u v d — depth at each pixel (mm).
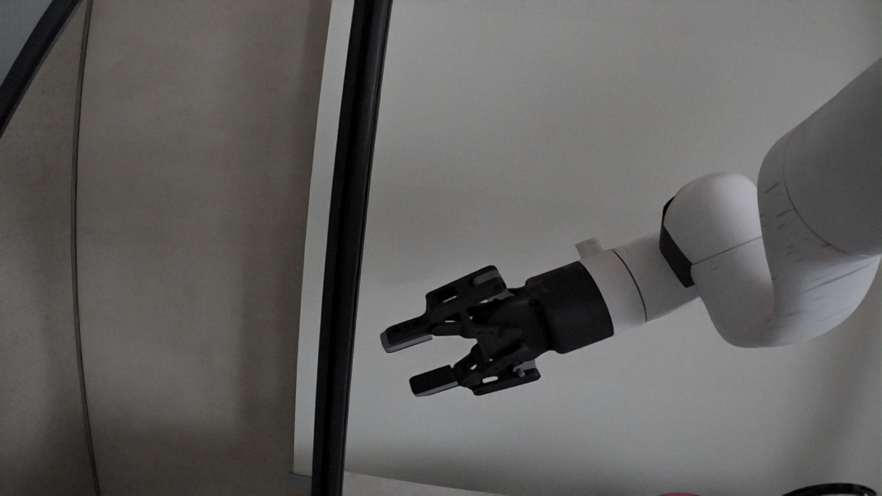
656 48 805
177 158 1017
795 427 880
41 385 1016
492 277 470
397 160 887
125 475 1181
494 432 948
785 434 885
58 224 1029
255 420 1099
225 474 1137
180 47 978
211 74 980
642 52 809
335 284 629
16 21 265
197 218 1033
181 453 1142
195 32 969
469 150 870
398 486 850
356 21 567
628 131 834
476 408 944
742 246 399
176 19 969
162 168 1025
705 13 786
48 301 1024
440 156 877
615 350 897
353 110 592
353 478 859
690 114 817
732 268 401
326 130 892
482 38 836
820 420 872
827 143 227
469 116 861
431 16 839
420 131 874
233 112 988
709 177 418
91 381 1140
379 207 903
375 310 935
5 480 910
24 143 905
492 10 827
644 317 483
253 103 980
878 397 852
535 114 848
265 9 946
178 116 1002
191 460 1142
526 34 827
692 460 915
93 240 1073
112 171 1040
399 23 847
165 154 1019
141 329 1095
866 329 835
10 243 908
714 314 421
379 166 892
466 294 467
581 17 813
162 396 1119
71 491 1109
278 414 1089
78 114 1042
